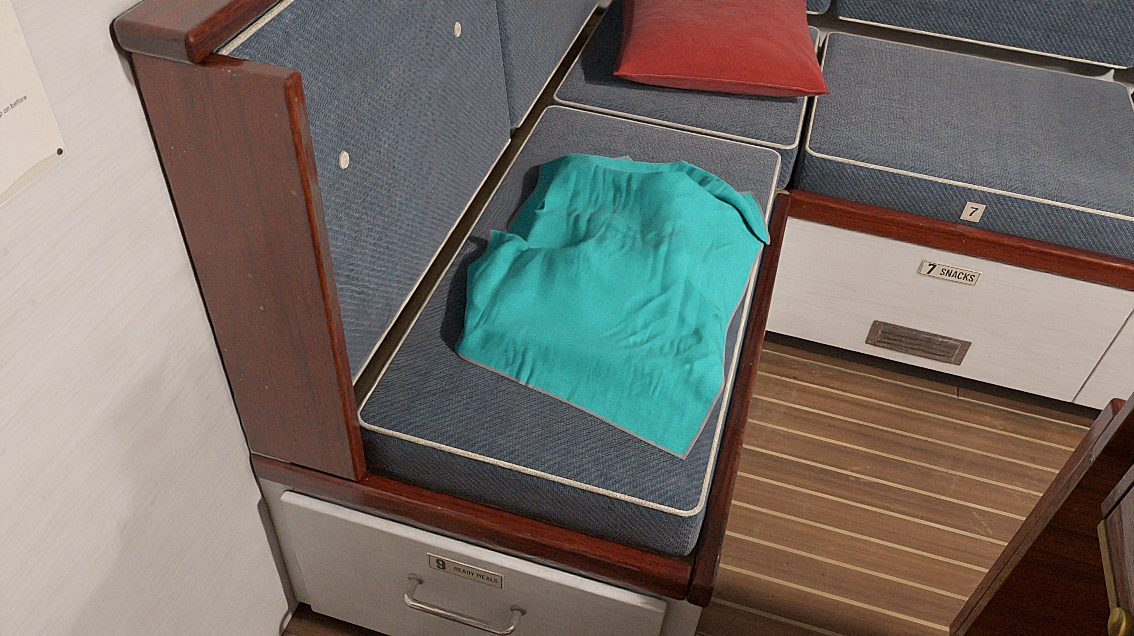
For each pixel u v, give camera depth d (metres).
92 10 0.699
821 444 1.672
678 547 1.039
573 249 1.191
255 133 0.761
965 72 1.787
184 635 1.067
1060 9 1.763
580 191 1.341
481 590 1.140
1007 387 1.761
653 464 1.043
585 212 1.307
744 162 1.507
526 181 1.433
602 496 1.020
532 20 1.493
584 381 1.116
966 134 1.616
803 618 1.416
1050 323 1.604
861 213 1.560
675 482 1.026
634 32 1.631
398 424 1.066
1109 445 0.852
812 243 1.636
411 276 1.187
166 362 0.903
